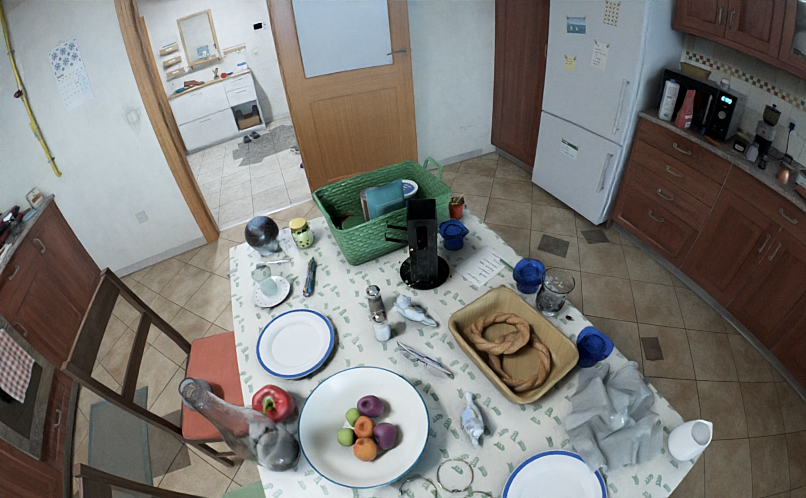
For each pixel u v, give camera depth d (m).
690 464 0.371
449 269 0.866
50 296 1.197
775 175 0.898
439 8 2.022
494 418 0.543
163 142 1.698
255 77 4.038
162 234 2.034
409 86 2.107
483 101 2.679
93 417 1.078
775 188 0.856
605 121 1.667
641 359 1.272
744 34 0.847
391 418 0.553
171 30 3.069
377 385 0.586
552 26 1.705
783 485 0.480
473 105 2.659
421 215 0.792
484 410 0.559
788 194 0.794
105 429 1.043
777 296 0.933
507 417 0.541
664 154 1.446
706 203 1.279
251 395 0.601
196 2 3.021
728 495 0.616
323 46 1.796
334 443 0.509
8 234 1.011
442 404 0.578
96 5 1.002
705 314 1.377
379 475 0.447
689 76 1.232
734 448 0.768
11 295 0.852
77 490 0.719
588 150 1.875
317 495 0.442
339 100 2.044
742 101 1.075
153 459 0.987
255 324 0.755
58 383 1.012
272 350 0.686
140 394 1.248
